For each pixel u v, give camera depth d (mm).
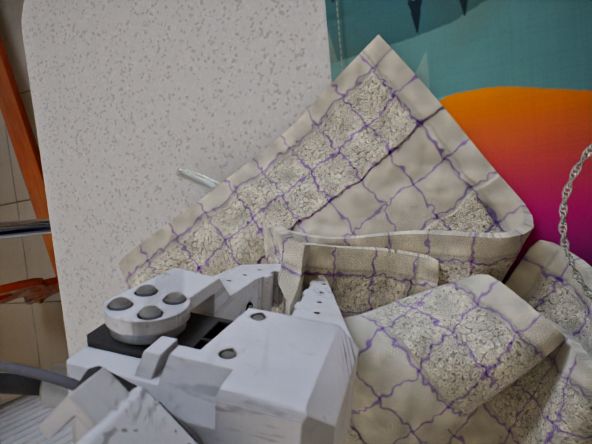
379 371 163
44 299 1450
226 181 225
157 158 268
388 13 204
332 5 214
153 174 271
